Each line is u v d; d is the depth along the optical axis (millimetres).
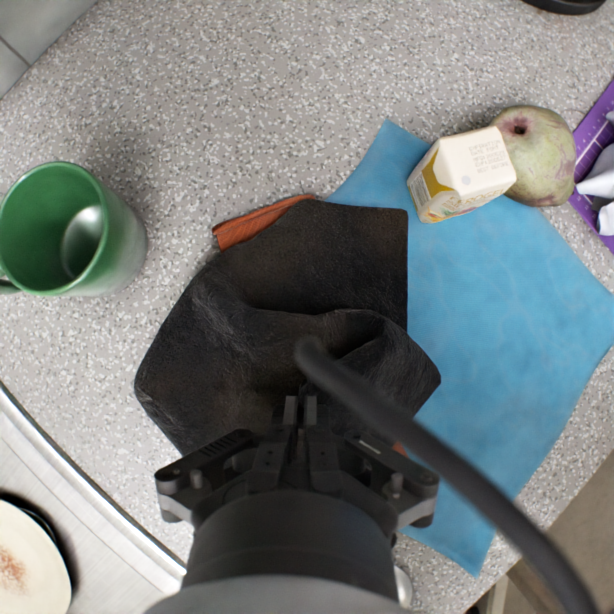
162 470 212
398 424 91
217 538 148
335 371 102
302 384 300
